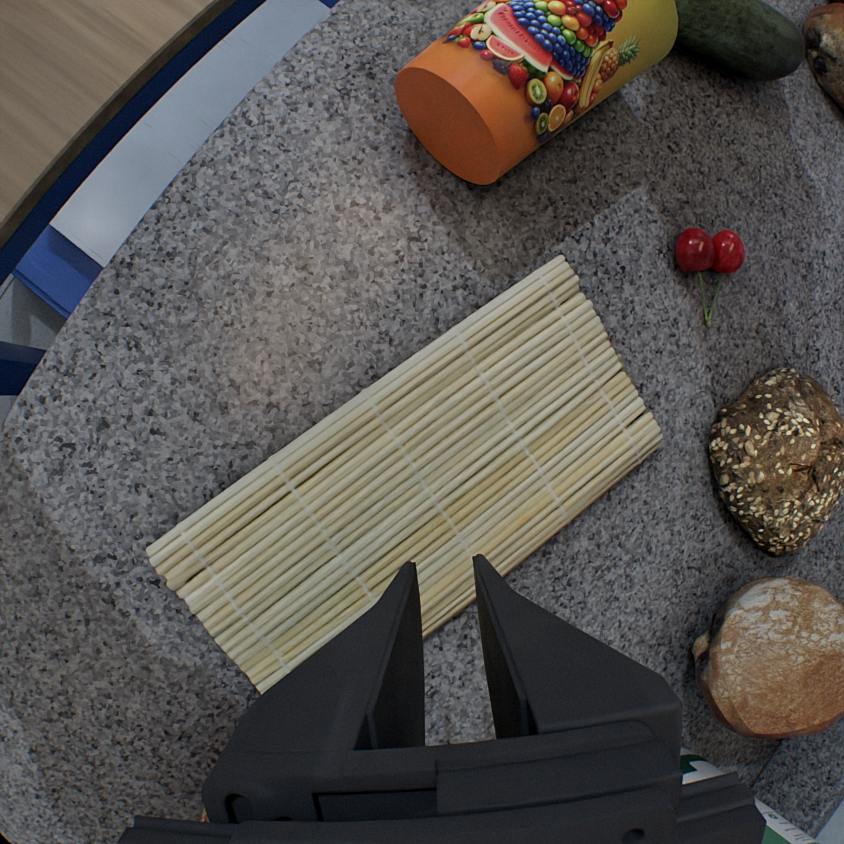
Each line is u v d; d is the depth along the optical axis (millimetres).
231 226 247
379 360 268
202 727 250
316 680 88
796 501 297
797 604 288
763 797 337
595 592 304
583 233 294
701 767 296
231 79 837
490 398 274
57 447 230
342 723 75
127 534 240
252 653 246
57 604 231
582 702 74
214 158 243
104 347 234
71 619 233
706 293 318
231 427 251
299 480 251
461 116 222
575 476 286
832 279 351
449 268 275
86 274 881
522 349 277
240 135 246
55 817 228
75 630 233
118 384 237
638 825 51
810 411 305
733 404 319
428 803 66
